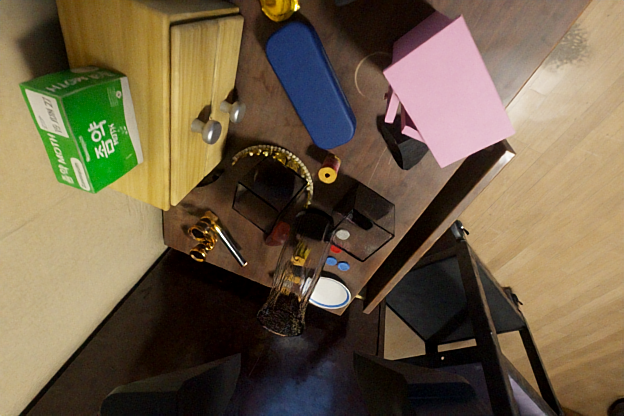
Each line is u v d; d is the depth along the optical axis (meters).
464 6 0.308
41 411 0.460
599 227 1.295
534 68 0.327
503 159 0.412
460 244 1.325
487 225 1.416
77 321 0.500
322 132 0.387
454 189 0.503
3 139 0.272
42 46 0.272
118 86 0.270
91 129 0.257
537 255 1.456
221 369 0.152
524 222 1.362
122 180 0.364
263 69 0.393
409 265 0.577
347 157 0.444
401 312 1.655
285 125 0.435
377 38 0.342
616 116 1.032
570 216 1.294
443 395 0.117
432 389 0.117
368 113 0.397
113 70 0.276
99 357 0.533
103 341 0.553
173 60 0.263
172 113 0.297
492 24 0.312
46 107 0.230
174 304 0.644
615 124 1.047
